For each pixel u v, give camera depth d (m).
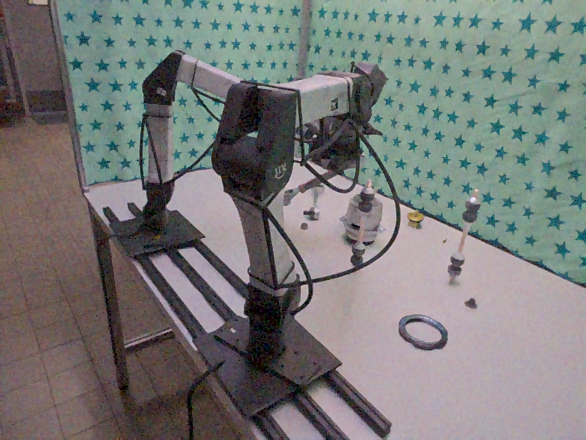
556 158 1.043
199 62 0.937
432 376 0.749
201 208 1.326
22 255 2.655
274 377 0.688
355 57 1.507
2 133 5.004
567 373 0.780
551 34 1.002
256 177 0.506
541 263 1.143
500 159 1.168
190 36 1.435
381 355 0.787
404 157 1.446
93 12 1.242
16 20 5.413
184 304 0.853
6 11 5.283
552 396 0.727
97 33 1.268
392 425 0.651
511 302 0.974
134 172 1.493
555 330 0.892
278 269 0.638
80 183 1.383
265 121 0.497
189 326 0.801
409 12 1.310
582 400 0.724
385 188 1.531
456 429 0.653
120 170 1.467
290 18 1.653
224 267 0.994
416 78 1.332
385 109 1.466
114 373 1.851
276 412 0.658
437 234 1.272
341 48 1.572
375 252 1.144
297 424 0.641
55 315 2.168
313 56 1.682
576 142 1.006
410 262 1.108
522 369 0.780
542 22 1.016
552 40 1.003
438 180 1.350
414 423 0.657
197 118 1.568
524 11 1.047
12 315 2.147
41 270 2.521
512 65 1.095
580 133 0.996
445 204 1.348
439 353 0.803
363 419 0.657
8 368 1.839
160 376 1.853
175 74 0.914
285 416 0.652
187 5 1.391
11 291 2.322
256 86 0.528
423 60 1.303
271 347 0.700
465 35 1.170
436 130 1.308
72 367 1.867
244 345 0.736
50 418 1.633
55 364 1.876
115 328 1.640
